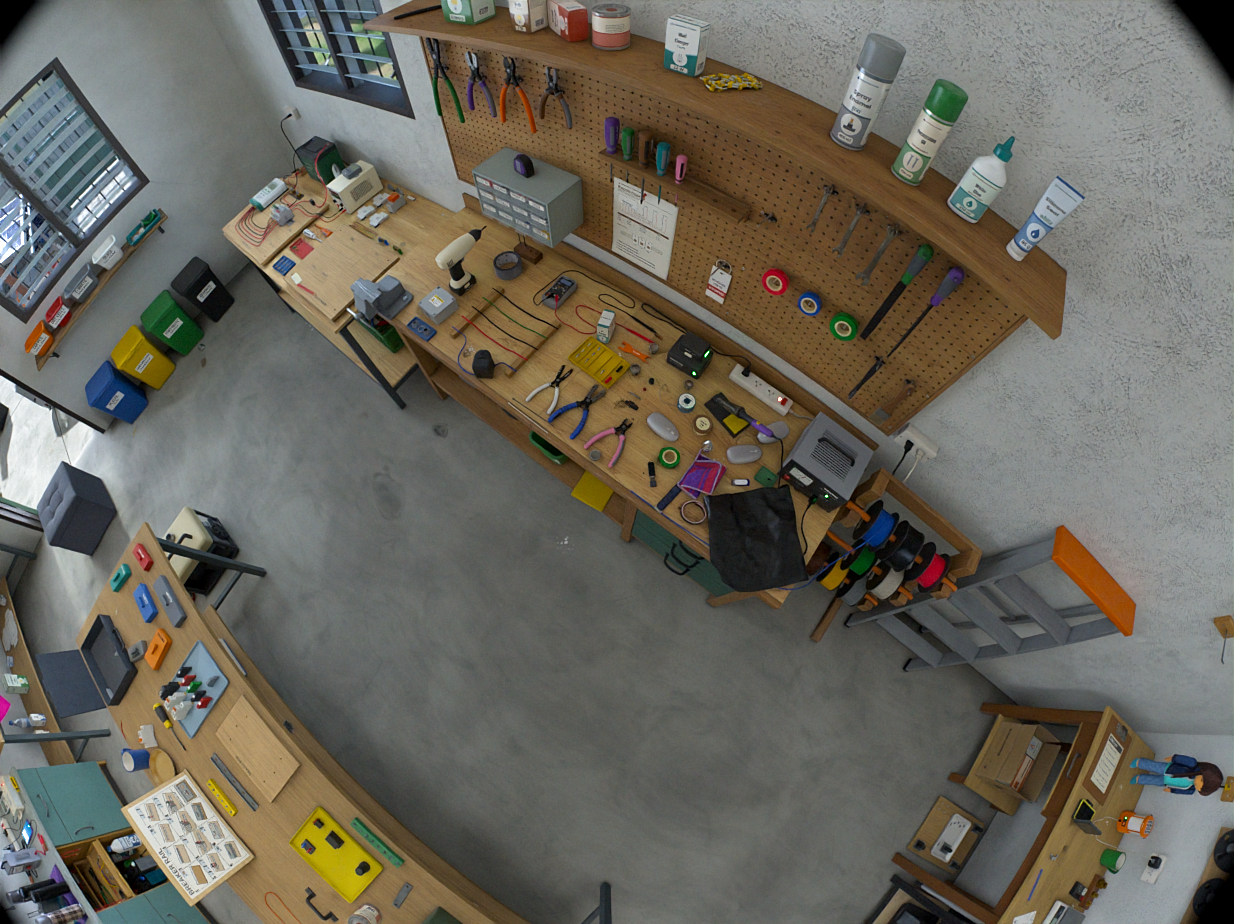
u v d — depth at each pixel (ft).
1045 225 1.630
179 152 6.158
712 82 2.224
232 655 5.942
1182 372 1.605
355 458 7.748
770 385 4.930
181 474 7.653
